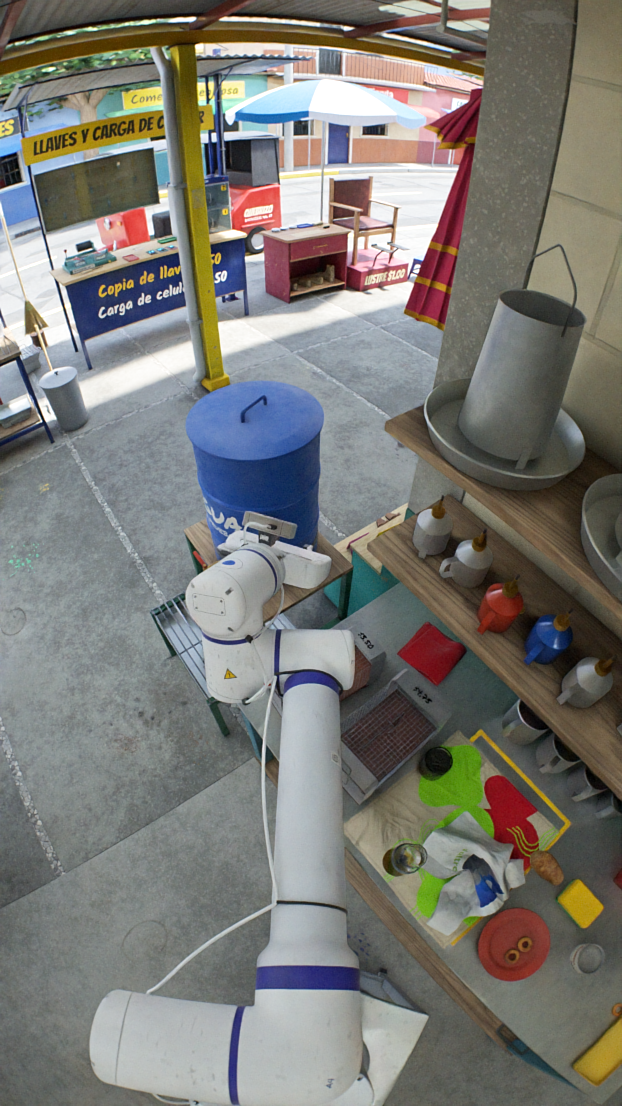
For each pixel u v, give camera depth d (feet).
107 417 11.537
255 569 2.425
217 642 2.368
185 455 10.534
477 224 2.310
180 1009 1.143
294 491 4.383
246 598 2.270
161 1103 3.349
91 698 6.935
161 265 12.314
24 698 6.851
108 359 13.545
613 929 2.750
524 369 1.932
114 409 11.760
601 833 3.273
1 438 9.992
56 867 5.317
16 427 10.218
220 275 13.692
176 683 7.165
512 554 3.354
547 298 1.992
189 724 6.761
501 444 2.235
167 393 12.185
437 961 4.241
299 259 14.941
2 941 4.520
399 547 3.376
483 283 2.514
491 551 3.368
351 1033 1.100
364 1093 1.812
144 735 6.618
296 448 3.978
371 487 9.941
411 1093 3.567
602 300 1.992
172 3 4.504
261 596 2.416
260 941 4.931
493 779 3.626
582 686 2.479
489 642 2.903
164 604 6.567
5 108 7.484
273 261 15.376
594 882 3.022
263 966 1.301
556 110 1.539
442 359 3.101
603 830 3.287
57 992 4.206
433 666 4.210
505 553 3.358
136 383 12.560
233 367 13.019
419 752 3.792
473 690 4.141
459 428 2.523
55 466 10.350
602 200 1.683
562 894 2.935
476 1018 3.761
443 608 3.061
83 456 10.558
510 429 2.161
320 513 9.459
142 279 12.268
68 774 6.162
